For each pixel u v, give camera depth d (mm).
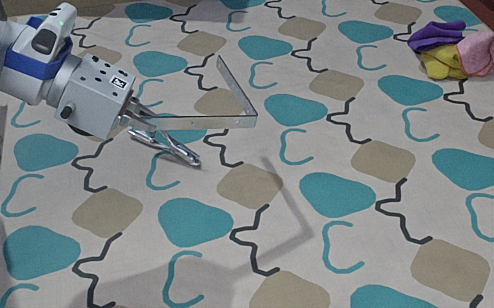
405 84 1114
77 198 921
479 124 1017
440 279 780
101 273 810
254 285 784
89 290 789
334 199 897
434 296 761
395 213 871
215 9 1369
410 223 855
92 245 848
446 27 1168
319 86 1121
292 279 789
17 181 956
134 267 815
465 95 1080
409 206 880
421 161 953
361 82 1125
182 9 1375
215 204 899
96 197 921
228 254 825
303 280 787
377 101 1078
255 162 967
